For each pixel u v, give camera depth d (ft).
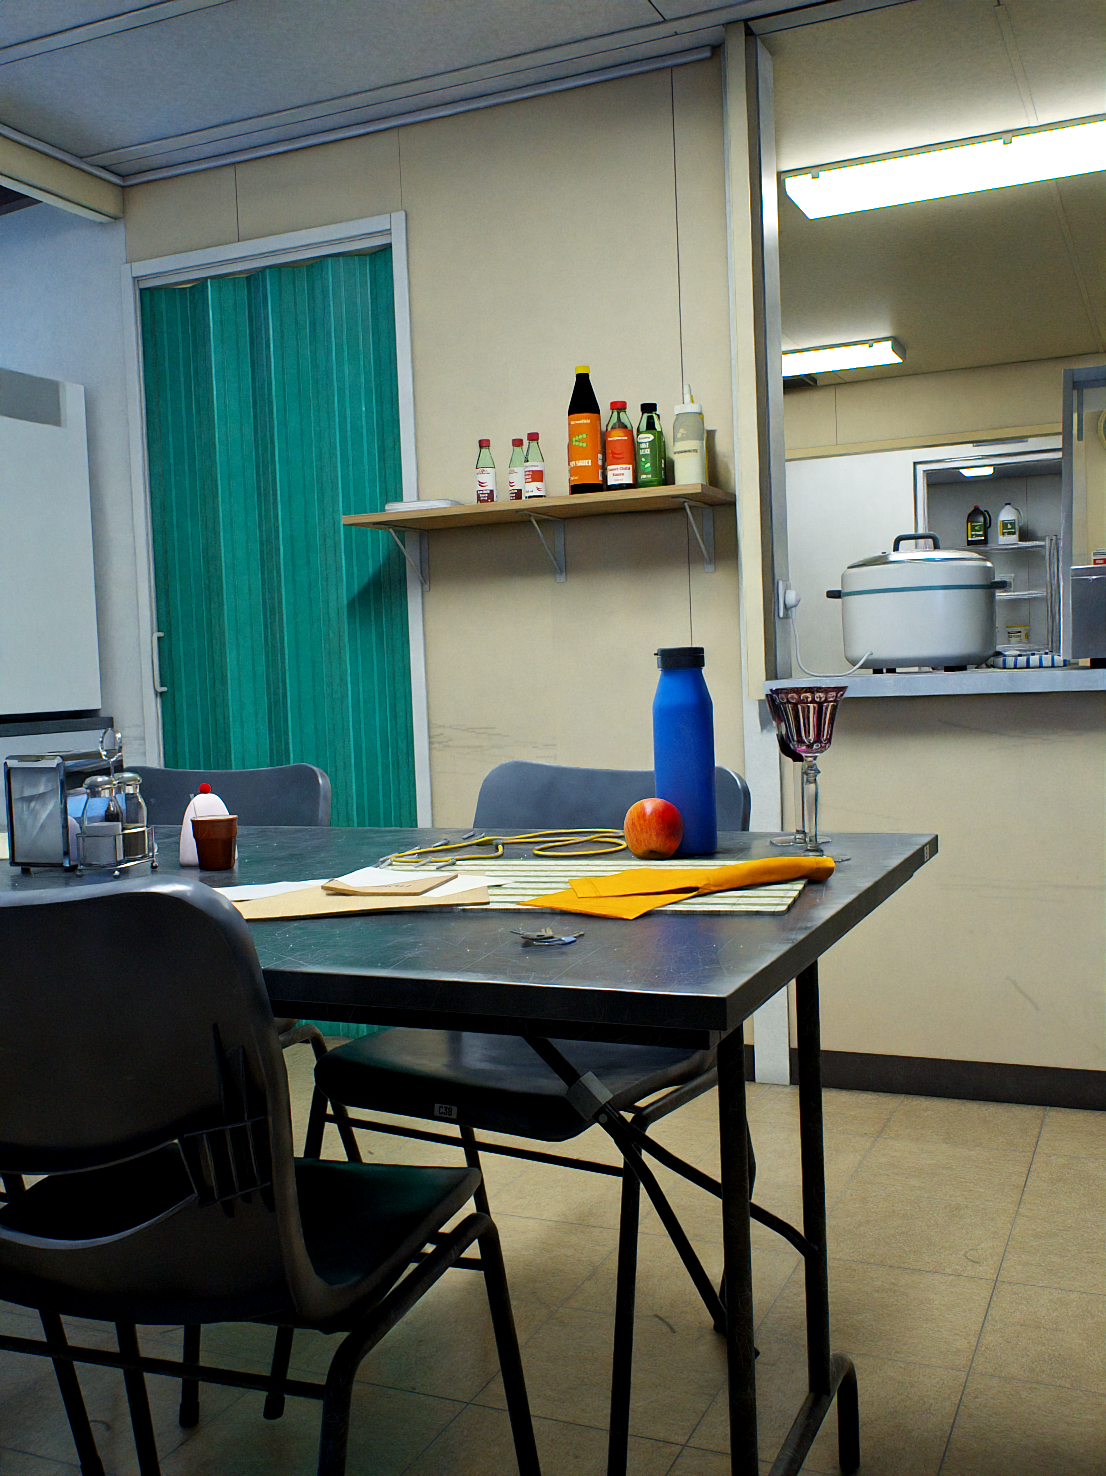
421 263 11.440
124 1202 4.650
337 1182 4.705
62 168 11.929
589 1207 8.332
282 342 12.109
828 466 27.736
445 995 3.448
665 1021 3.219
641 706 10.895
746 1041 10.709
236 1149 3.516
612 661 10.970
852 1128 9.540
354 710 12.012
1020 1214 7.977
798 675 28.221
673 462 10.676
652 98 10.576
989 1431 5.773
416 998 3.482
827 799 10.349
